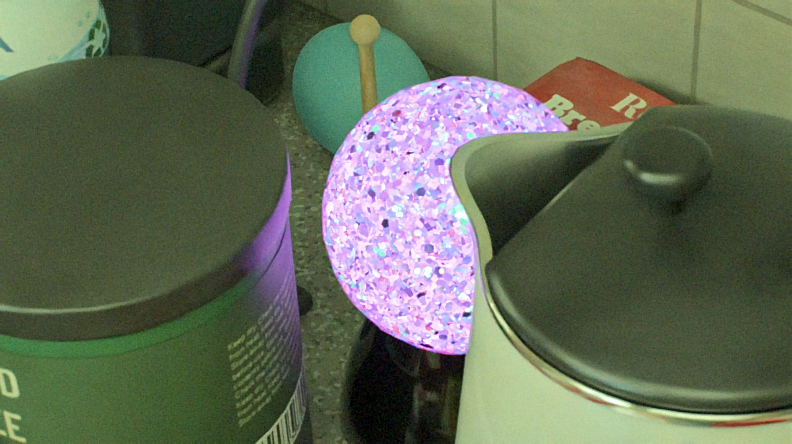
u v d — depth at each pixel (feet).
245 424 2.220
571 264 1.692
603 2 2.783
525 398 1.694
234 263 2.064
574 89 2.650
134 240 2.076
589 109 2.616
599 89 2.647
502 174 1.886
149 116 2.235
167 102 2.252
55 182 2.157
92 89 2.277
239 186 2.134
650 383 1.601
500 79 3.027
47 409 2.112
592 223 1.730
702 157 1.689
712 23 2.662
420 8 3.067
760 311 1.637
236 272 2.074
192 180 2.146
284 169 2.156
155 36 2.778
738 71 2.676
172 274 2.035
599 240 1.708
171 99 2.255
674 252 1.689
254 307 2.142
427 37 3.093
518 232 1.751
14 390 2.107
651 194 1.684
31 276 2.041
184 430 2.161
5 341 2.060
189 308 2.050
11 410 2.132
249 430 2.231
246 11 2.495
